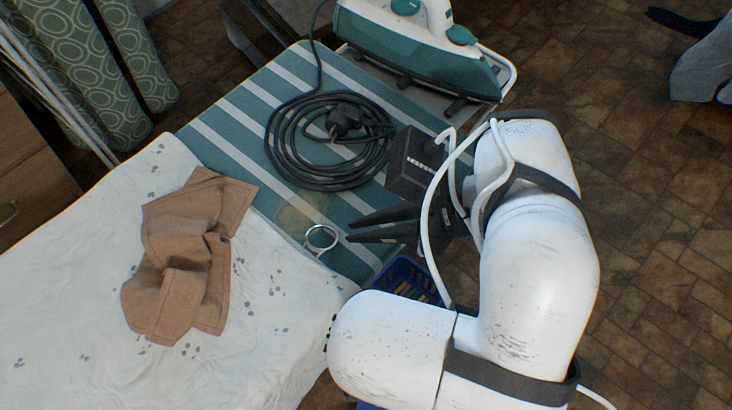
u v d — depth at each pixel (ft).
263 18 6.053
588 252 1.271
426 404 1.346
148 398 2.178
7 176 5.256
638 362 5.220
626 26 7.451
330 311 2.337
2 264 2.461
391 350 1.351
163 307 2.262
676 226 5.934
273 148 2.783
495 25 7.488
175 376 2.220
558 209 1.407
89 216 2.590
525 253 1.260
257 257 2.476
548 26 7.467
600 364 5.216
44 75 4.679
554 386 1.274
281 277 2.427
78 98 5.676
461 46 2.815
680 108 6.738
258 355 2.243
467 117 2.939
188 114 6.781
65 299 2.388
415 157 1.950
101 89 5.576
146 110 6.821
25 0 4.725
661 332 5.361
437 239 2.127
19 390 2.199
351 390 1.418
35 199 5.626
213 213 2.570
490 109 2.982
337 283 2.398
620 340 5.327
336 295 2.367
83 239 2.532
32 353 2.272
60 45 5.115
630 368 5.194
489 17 7.567
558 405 1.293
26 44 5.126
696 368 5.186
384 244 2.509
